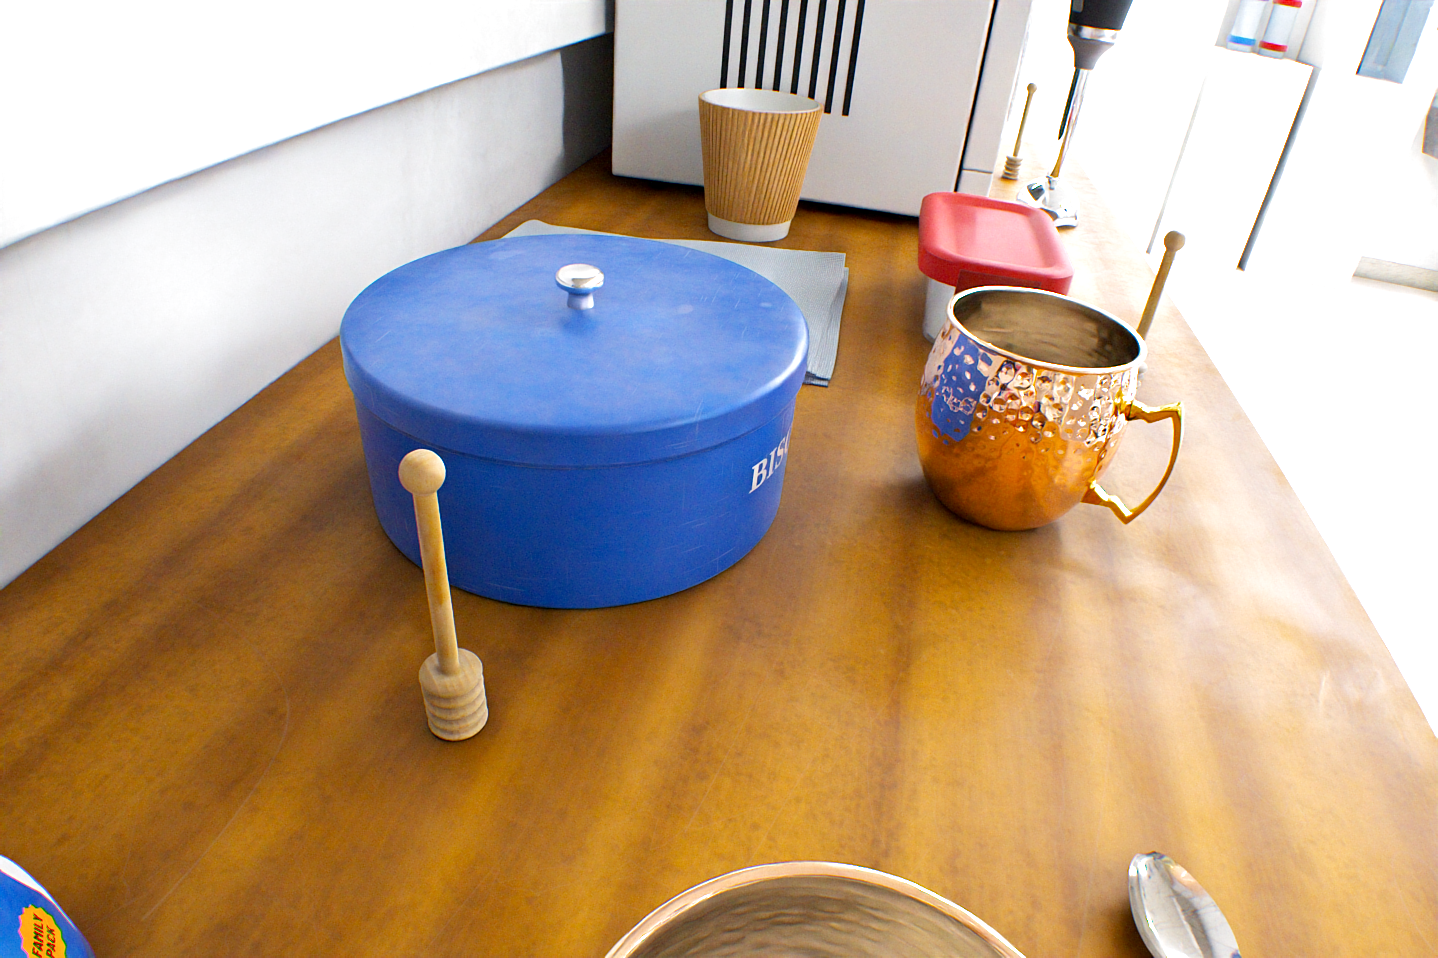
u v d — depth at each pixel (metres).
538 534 0.307
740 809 0.261
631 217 0.742
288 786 0.254
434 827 0.248
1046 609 0.348
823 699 0.301
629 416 0.289
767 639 0.324
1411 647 1.629
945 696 0.305
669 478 0.304
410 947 0.217
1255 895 0.242
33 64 0.242
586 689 0.297
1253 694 0.313
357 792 0.255
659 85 0.750
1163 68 3.128
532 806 0.257
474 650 0.309
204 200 0.389
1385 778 0.280
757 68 0.723
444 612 0.250
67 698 0.273
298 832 0.242
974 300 0.395
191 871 0.227
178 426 0.401
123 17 0.270
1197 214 3.556
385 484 0.331
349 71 0.402
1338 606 0.360
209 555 0.340
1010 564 0.372
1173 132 3.243
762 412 0.316
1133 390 0.350
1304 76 3.162
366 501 0.378
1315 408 2.535
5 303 0.297
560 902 0.231
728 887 0.143
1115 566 0.375
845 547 0.375
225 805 0.246
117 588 0.319
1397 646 1.630
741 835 0.253
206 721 0.271
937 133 0.718
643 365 0.319
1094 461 0.352
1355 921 0.234
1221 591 0.365
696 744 0.281
